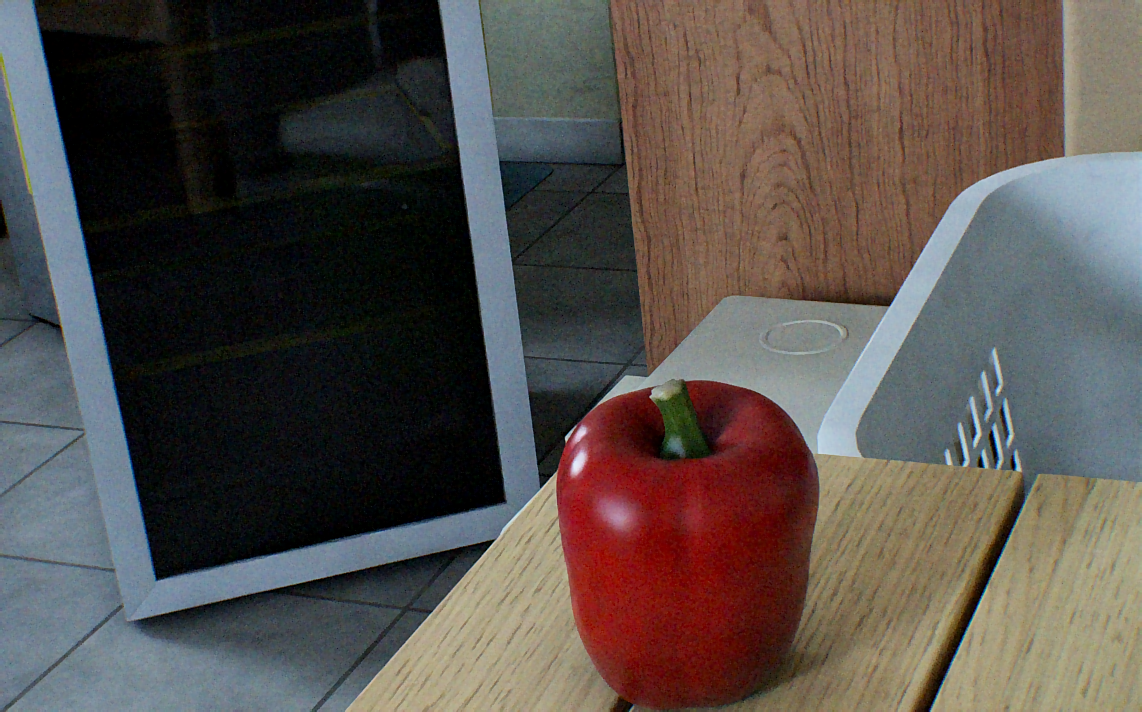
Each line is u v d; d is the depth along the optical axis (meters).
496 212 2.224
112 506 2.230
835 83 2.049
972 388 1.175
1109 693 0.614
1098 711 0.606
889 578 0.689
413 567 2.358
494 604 0.702
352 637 2.229
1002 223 1.260
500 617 0.693
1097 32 1.370
